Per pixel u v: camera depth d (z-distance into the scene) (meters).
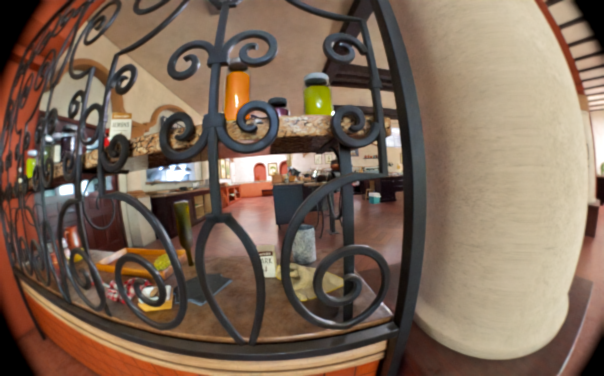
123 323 0.343
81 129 0.265
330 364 0.447
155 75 3.043
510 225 0.285
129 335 0.305
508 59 0.221
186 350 0.330
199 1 1.578
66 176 0.261
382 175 0.371
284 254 0.356
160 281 0.326
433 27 0.361
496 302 0.293
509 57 0.216
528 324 0.208
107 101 0.280
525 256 0.248
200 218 4.954
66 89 0.959
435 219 0.513
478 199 0.360
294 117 0.374
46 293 0.229
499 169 0.304
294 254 0.882
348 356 0.441
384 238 2.896
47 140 0.335
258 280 0.352
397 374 0.431
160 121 3.795
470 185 0.379
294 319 0.482
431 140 0.505
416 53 0.472
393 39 0.344
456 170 0.418
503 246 0.298
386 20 0.339
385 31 0.352
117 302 0.416
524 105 0.225
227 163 10.464
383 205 5.974
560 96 0.146
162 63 2.733
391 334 0.397
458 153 0.405
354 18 0.340
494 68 0.258
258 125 0.366
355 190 10.326
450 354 0.332
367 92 6.556
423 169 0.371
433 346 0.388
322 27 2.620
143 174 3.217
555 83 0.146
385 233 3.141
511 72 0.226
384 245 2.601
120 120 0.406
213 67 0.312
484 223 0.345
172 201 3.499
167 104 3.738
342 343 0.385
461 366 0.274
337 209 5.909
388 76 4.768
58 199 1.086
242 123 0.330
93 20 0.214
